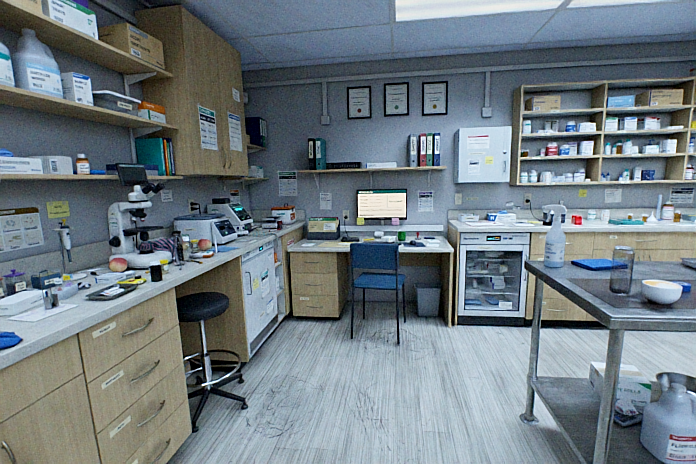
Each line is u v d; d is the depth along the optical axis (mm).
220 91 2519
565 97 3145
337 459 1611
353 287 2794
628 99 2909
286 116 3560
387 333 2947
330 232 3453
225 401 2067
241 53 3101
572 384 1722
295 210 3693
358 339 2849
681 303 1108
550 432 1739
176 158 2212
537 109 3025
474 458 1593
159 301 1464
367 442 1714
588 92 3110
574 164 3228
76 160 1552
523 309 2946
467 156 3107
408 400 2037
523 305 2940
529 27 2679
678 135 2966
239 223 2765
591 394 1636
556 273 1506
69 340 1053
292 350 2688
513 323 3002
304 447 1690
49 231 1582
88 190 1789
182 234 2318
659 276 1416
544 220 2874
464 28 2683
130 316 1302
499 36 2846
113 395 1218
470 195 3423
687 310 1052
